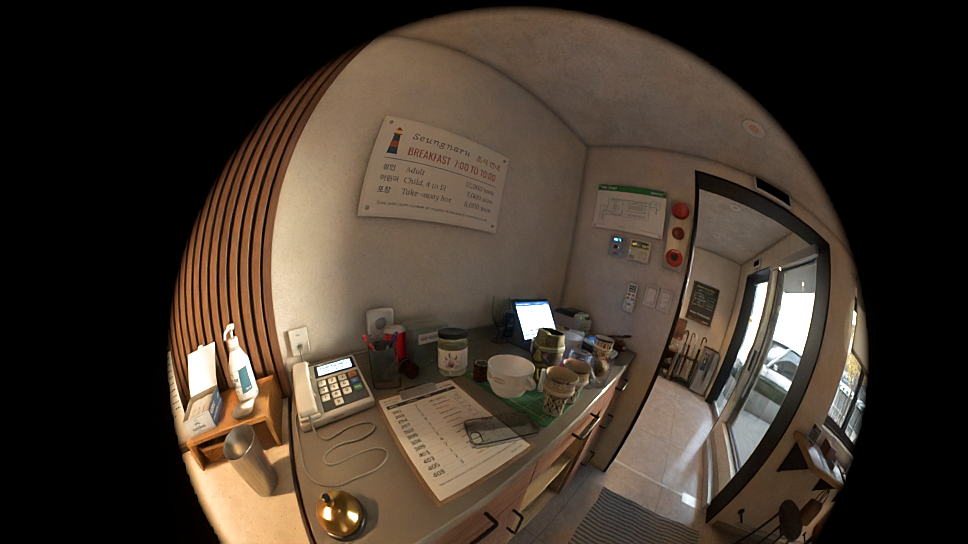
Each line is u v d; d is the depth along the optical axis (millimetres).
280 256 266
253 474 121
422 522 233
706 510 964
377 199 402
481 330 926
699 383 2828
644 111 403
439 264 667
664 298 955
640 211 894
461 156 502
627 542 868
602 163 923
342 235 388
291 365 383
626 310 1095
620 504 1141
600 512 1089
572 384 457
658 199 802
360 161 307
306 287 363
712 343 2787
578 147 878
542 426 483
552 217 992
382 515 221
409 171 420
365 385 437
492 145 562
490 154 566
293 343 369
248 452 122
